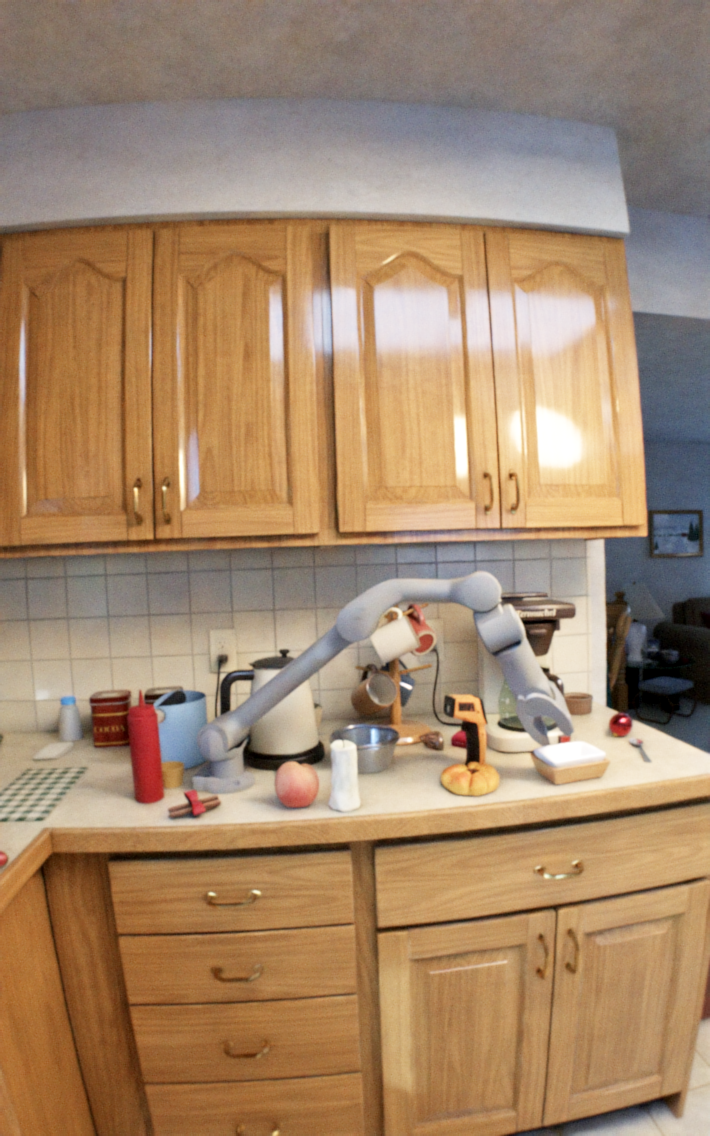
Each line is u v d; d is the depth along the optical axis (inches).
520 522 50.10
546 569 63.40
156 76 42.55
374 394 48.68
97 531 46.35
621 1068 40.61
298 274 47.53
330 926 37.75
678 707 180.55
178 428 46.85
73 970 36.54
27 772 45.15
